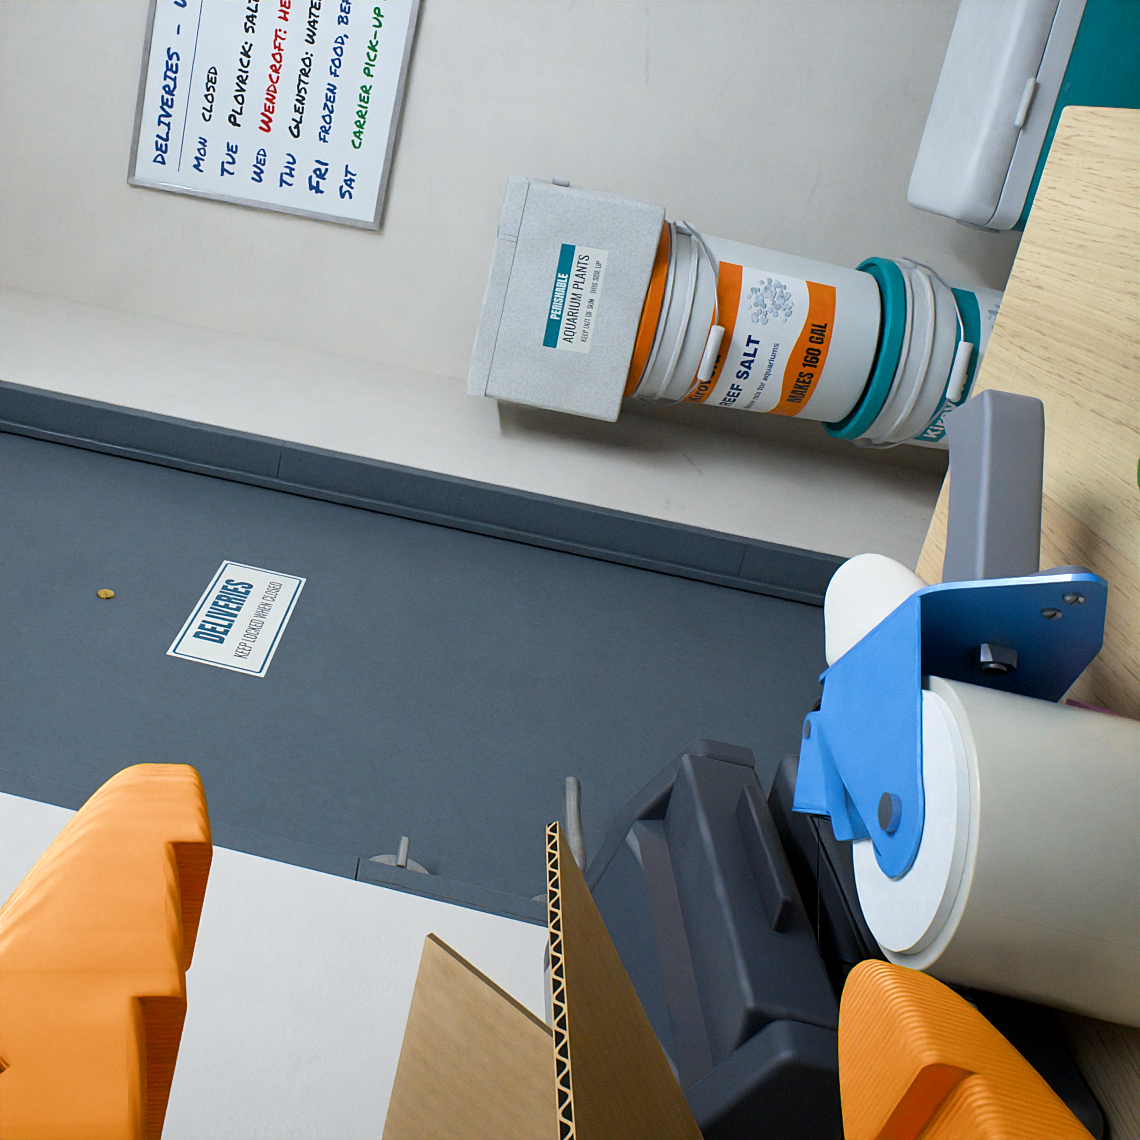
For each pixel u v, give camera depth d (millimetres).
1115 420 492
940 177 1838
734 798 557
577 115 2200
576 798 1034
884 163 2139
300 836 1024
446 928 842
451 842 1051
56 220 2397
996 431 468
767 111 2149
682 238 1940
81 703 1163
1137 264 499
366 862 898
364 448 1834
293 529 1665
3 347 2028
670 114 2175
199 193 2323
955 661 464
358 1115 681
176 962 58
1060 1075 414
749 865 509
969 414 486
